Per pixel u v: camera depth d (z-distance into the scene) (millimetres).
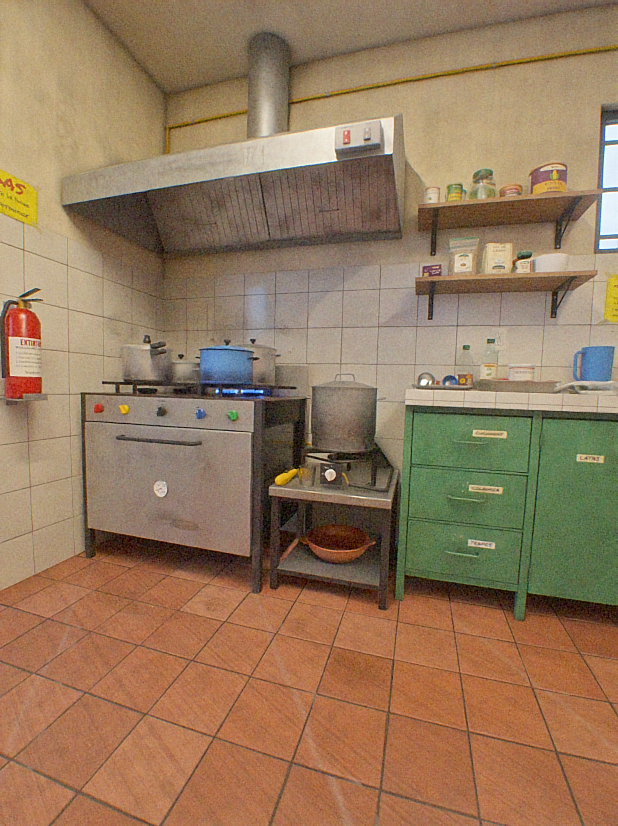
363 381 2001
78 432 1769
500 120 1728
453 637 1268
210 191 1976
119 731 874
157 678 1047
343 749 851
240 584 1580
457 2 1605
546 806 727
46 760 790
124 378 1687
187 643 1199
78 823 673
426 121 1820
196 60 1959
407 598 1508
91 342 1814
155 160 1451
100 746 833
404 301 1912
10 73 1361
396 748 856
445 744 867
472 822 700
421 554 1450
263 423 1470
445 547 1421
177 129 2211
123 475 1644
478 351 1830
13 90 1378
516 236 1748
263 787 759
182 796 734
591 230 1659
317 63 1949
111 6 1654
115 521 1676
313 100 1970
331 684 1049
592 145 1631
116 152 1886
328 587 1579
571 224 1679
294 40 1830
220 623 1311
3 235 1389
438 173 1824
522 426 1317
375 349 1971
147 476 1607
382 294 1940
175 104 2204
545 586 1331
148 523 1624
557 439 1288
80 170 1693
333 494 1417
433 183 1834
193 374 1965
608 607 1456
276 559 1534
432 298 1867
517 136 1713
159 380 1716
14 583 1496
